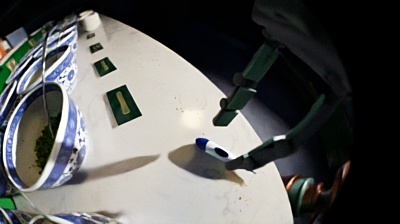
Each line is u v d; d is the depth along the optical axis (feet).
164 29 6.837
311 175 1.943
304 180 0.885
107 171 0.541
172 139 0.602
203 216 0.418
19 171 0.293
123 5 8.945
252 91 0.328
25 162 0.377
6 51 0.641
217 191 0.471
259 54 0.213
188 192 0.483
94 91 0.774
